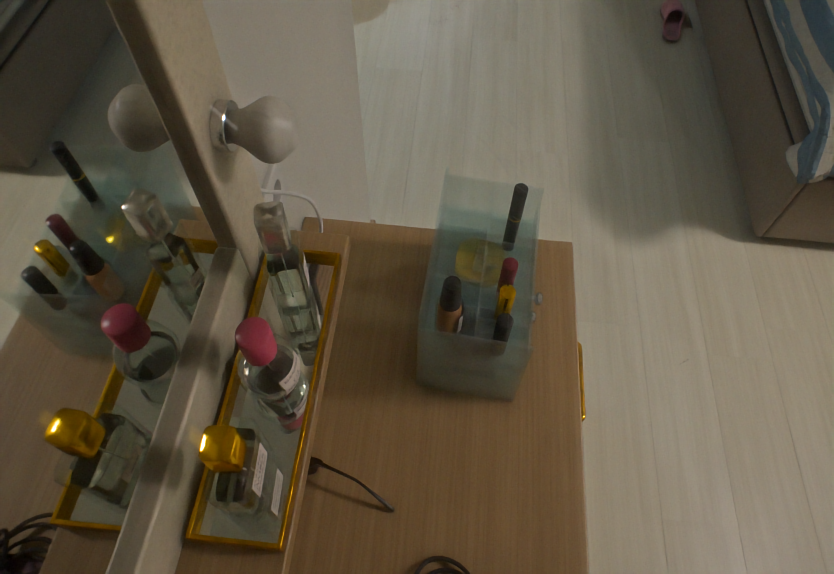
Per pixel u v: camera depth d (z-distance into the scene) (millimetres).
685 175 2067
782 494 1501
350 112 1333
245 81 662
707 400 1629
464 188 2013
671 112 2235
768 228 1832
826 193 1672
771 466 1537
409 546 719
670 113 2231
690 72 2360
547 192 2012
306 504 743
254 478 469
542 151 2112
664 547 1429
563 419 808
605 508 1473
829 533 1455
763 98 1874
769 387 1653
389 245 955
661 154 2118
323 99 1054
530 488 758
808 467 1538
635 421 1593
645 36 2476
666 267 1860
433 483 759
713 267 1863
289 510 499
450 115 2200
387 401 816
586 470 1522
